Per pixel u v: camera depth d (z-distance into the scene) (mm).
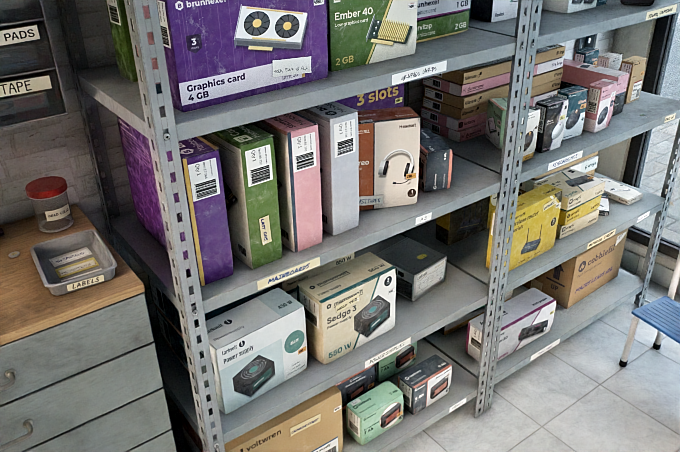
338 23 1241
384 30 1312
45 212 1300
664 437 1941
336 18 1234
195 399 1324
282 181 1293
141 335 1197
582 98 1829
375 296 1582
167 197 1076
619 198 2259
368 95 1571
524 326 2086
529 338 2138
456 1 1491
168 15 1006
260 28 1113
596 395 2099
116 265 1160
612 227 2113
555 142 1795
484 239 2063
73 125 1384
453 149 1818
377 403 1781
